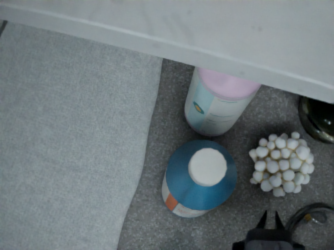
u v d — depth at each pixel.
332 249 0.689
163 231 0.667
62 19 0.222
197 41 0.225
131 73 0.732
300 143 0.664
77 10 0.222
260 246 0.404
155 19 0.225
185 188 0.492
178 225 0.673
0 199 0.644
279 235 0.408
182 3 0.230
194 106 0.627
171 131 0.715
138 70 0.734
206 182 0.458
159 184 0.688
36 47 0.725
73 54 0.730
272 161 0.644
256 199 0.699
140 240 0.659
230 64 0.230
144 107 0.716
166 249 0.659
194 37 0.225
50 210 0.650
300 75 0.226
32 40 0.728
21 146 0.673
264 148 0.655
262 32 0.231
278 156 0.651
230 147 0.719
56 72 0.717
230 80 0.521
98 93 0.715
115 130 0.701
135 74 0.732
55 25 0.231
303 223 0.696
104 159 0.685
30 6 0.220
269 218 0.693
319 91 0.235
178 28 0.226
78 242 0.642
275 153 0.650
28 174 0.662
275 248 0.402
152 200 0.679
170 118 0.721
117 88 0.721
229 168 0.507
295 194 0.709
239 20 0.231
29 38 0.728
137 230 0.663
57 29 0.235
